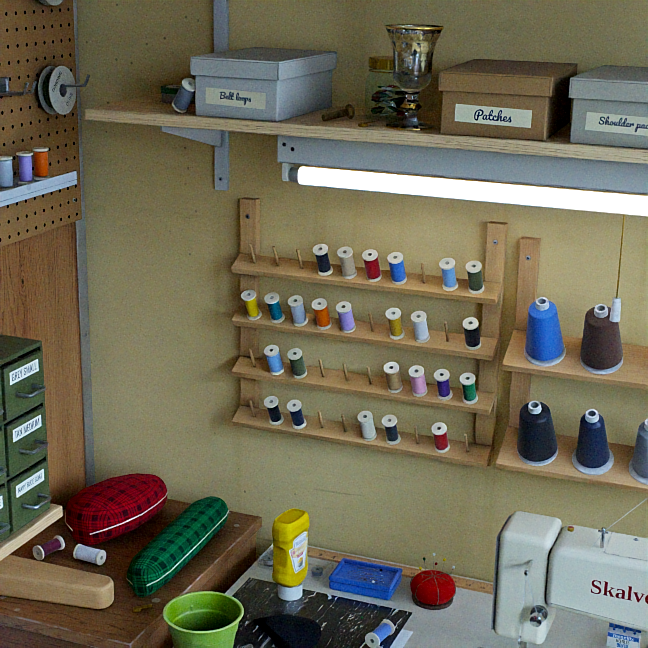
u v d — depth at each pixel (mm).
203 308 2282
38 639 1974
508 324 2073
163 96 2058
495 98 1739
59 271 2265
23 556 2153
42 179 2045
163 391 2363
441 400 2099
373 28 2024
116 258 2323
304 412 2262
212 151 2191
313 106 1982
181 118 1913
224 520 2237
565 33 1915
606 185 1750
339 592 2135
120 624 1946
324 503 2297
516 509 2157
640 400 2025
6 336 1859
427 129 1814
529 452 2014
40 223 2148
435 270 2096
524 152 1731
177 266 2279
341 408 2232
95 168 2288
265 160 2158
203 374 2320
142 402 2388
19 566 2036
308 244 2170
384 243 2117
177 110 1942
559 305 2032
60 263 2264
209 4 2119
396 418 2131
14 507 1825
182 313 2302
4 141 2024
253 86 1868
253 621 2034
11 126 2037
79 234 2306
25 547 2185
